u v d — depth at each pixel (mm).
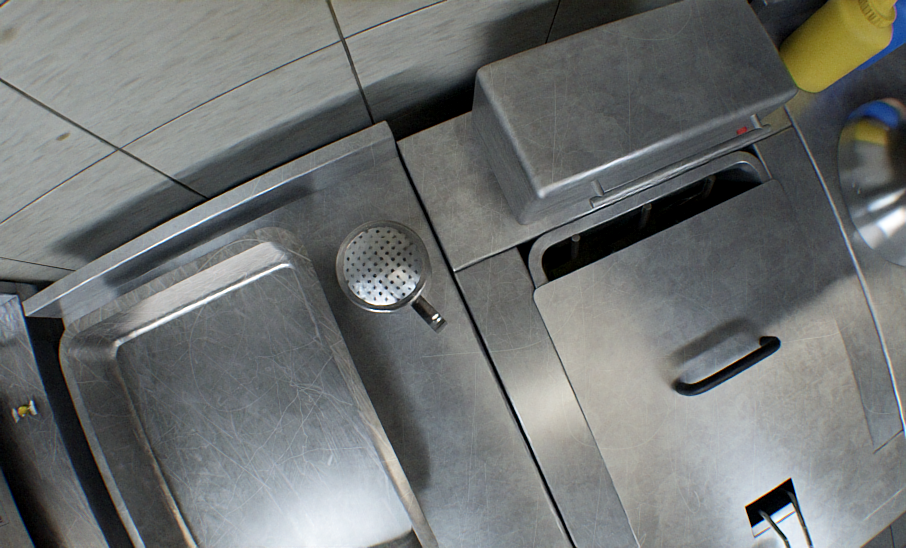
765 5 483
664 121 402
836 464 486
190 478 485
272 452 489
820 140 527
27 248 461
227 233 512
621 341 500
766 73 408
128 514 420
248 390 495
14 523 438
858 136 494
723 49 409
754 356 463
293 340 500
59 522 478
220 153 496
